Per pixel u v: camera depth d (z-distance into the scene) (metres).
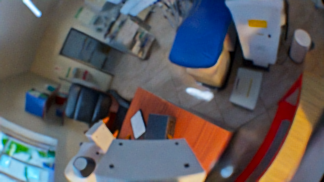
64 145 0.839
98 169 0.088
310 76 0.122
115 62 4.035
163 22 2.300
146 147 0.146
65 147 0.824
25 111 0.714
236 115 0.811
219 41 0.611
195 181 0.089
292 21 0.393
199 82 1.199
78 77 2.828
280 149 0.177
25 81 1.195
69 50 4.870
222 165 0.730
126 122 0.662
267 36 0.322
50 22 1.746
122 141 0.158
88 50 5.628
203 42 0.698
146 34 2.172
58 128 1.007
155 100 0.528
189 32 0.821
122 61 3.406
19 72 1.140
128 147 0.143
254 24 0.322
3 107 0.368
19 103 0.701
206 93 1.109
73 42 4.896
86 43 5.425
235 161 0.663
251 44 0.459
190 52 0.770
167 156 0.125
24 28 0.795
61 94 1.542
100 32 2.860
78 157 0.270
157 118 0.410
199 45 0.720
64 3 1.792
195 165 0.104
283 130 0.336
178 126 0.391
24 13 0.570
